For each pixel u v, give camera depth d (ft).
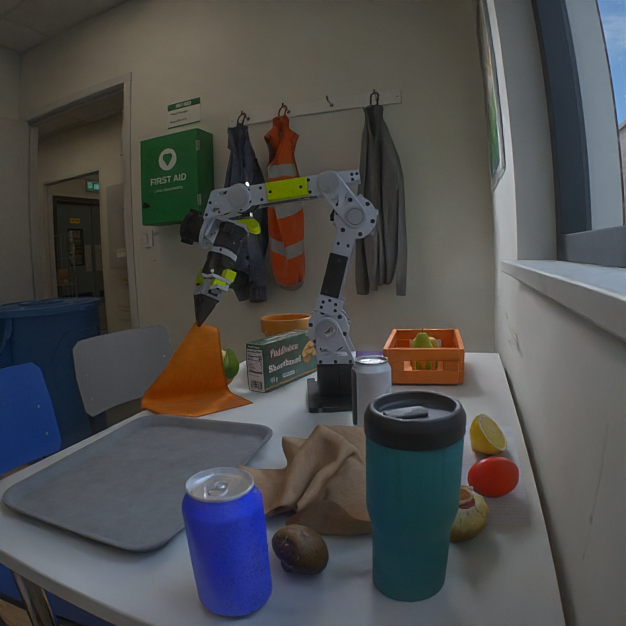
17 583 1.550
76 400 7.026
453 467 1.038
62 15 6.877
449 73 5.374
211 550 1.001
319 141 6.096
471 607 1.032
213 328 2.972
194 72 6.617
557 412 1.642
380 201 5.513
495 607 1.016
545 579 1.087
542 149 2.893
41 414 3.194
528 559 1.195
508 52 2.862
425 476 1.013
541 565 1.154
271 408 2.853
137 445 2.246
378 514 1.084
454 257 5.695
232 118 6.443
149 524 1.504
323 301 2.875
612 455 0.944
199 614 1.063
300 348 3.522
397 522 1.046
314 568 1.187
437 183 5.643
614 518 0.865
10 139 7.711
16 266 8.103
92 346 4.289
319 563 1.199
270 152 5.978
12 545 1.287
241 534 1.013
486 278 5.588
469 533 1.312
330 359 2.915
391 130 5.745
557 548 1.374
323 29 5.844
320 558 1.206
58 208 19.519
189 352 2.915
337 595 1.142
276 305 6.627
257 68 6.256
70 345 6.912
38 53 7.835
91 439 2.332
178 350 2.905
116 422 9.107
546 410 1.880
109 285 14.069
